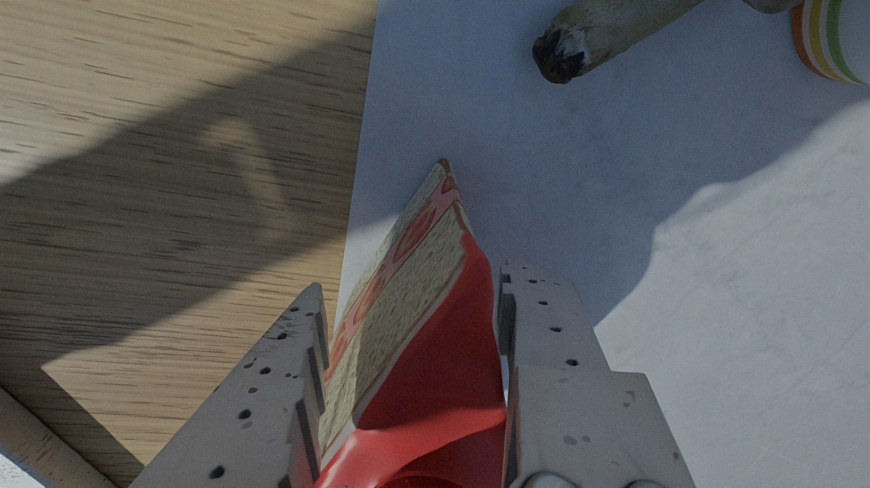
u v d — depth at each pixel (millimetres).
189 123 113
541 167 130
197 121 113
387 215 132
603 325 166
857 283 170
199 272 135
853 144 138
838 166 142
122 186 119
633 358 177
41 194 117
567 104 121
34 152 112
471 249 73
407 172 126
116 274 132
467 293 70
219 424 64
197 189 122
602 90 120
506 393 178
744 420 208
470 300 71
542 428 50
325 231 133
